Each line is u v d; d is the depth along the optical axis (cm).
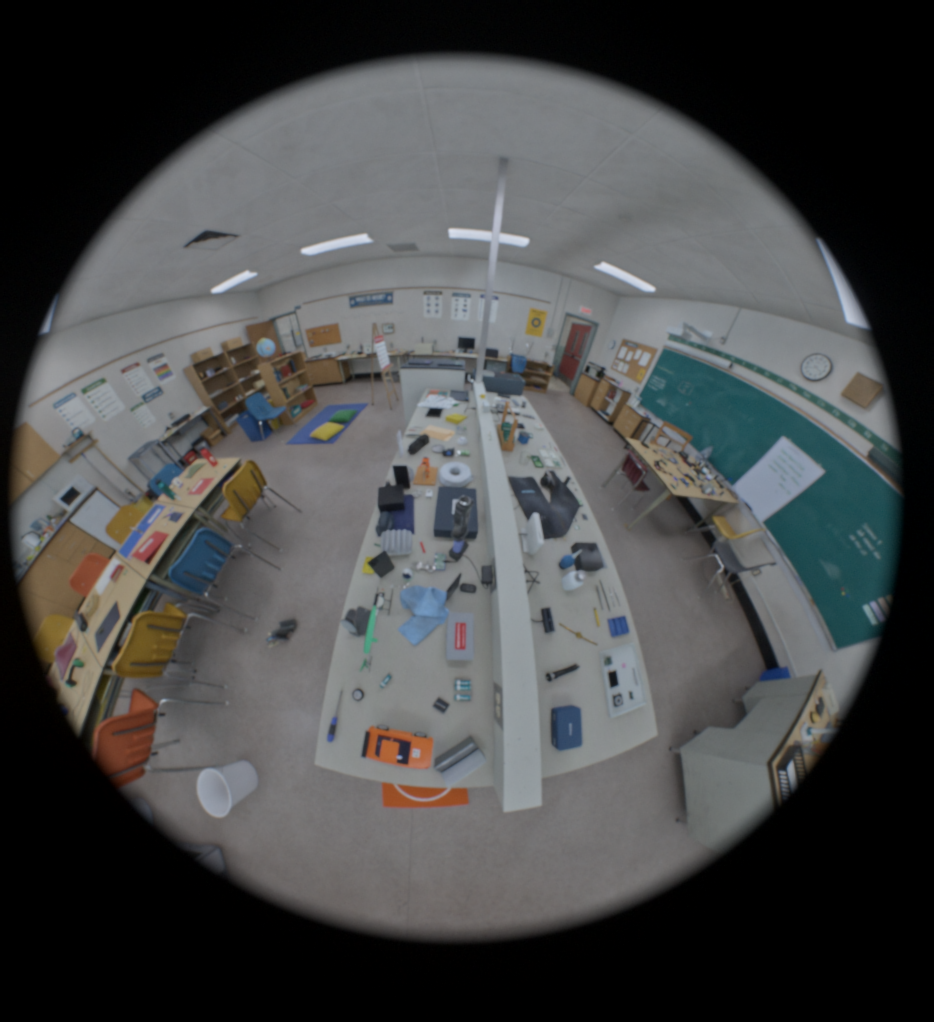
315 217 88.3
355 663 48.6
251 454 235.5
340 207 84.2
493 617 59.5
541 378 451.4
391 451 246.0
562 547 82.7
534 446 137.3
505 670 42.5
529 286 302.0
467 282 306.9
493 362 395.4
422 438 121.4
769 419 83.1
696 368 167.0
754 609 87.9
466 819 38.5
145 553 50.8
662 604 124.2
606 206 59.4
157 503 80.0
